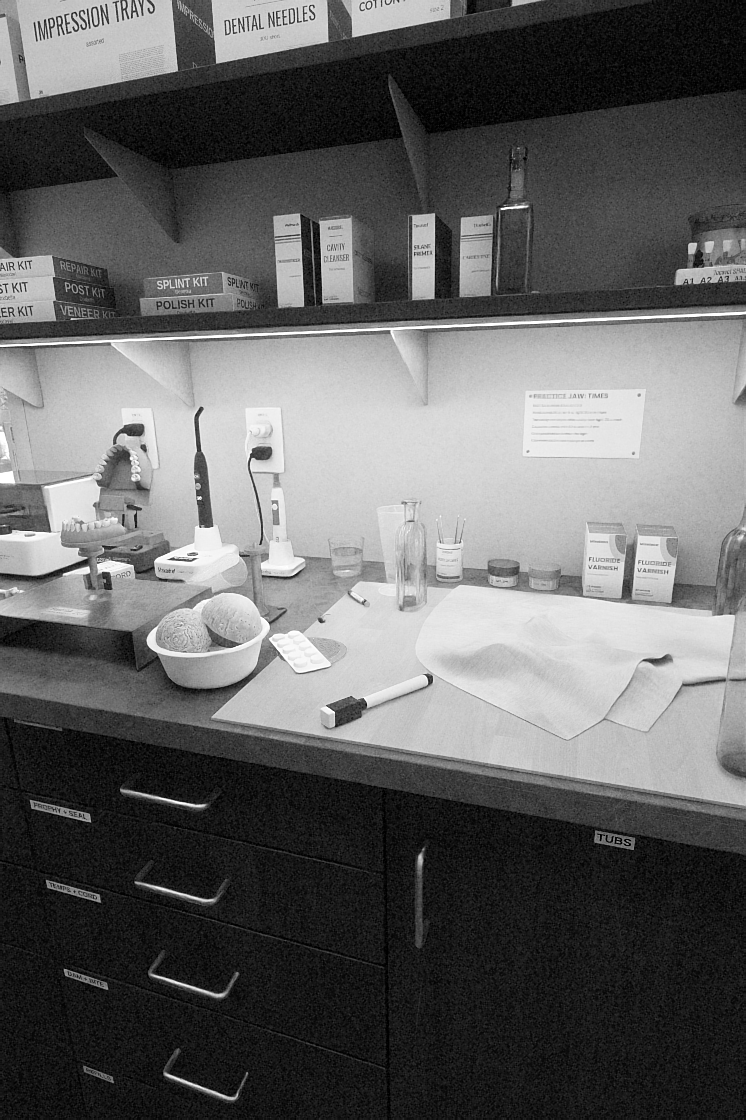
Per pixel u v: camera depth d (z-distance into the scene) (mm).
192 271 1077
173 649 638
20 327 919
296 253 850
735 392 864
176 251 1076
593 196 867
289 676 681
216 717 601
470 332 965
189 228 1058
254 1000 713
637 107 825
